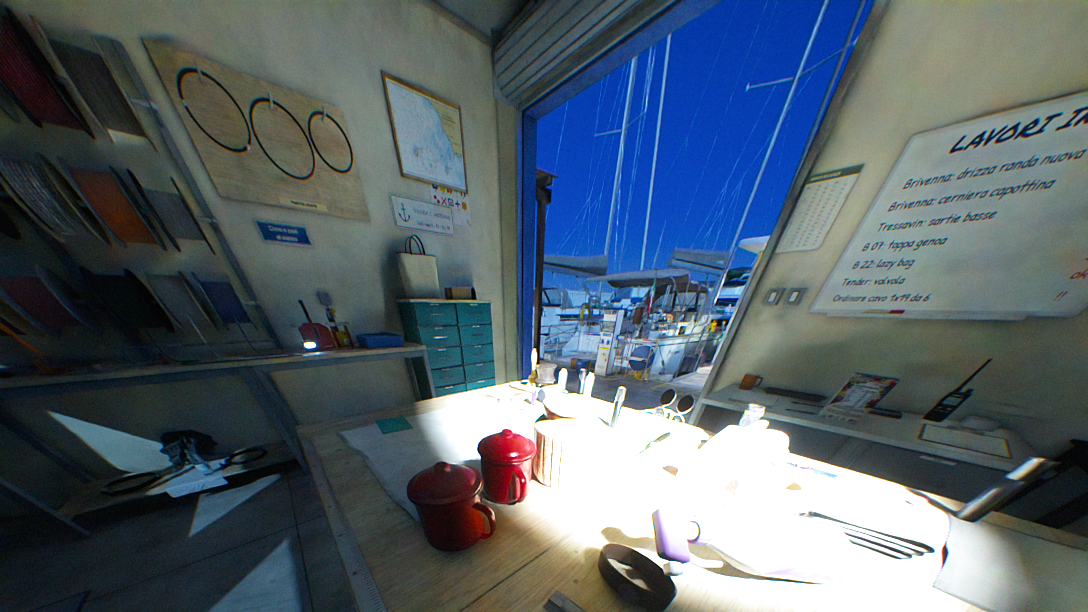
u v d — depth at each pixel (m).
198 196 1.579
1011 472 0.407
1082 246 0.916
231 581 1.367
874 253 1.215
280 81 1.593
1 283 1.259
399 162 2.057
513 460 0.411
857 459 1.176
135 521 1.738
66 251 1.436
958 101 0.975
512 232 2.671
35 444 1.623
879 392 1.104
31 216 1.207
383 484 0.534
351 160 1.866
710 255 8.459
